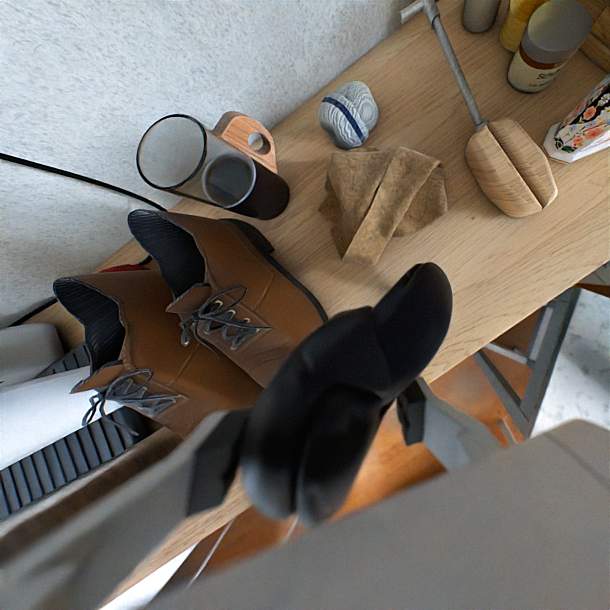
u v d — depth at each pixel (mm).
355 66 247
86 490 148
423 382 82
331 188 210
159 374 159
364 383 57
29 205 185
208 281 150
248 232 218
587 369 344
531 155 176
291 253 233
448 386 990
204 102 198
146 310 176
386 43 245
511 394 443
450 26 236
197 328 153
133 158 202
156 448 187
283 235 237
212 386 178
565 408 343
